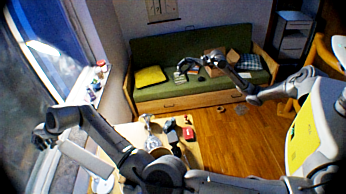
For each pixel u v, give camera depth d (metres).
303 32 2.328
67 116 0.432
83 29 1.388
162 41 2.234
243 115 2.078
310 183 0.302
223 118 2.083
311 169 0.345
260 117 2.018
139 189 0.875
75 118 0.453
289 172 0.503
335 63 1.059
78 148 0.577
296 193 0.287
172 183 0.348
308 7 2.803
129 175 0.395
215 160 1.689
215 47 2.324
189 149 1.025
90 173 0.834
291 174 0.488
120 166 0.408
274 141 1.747
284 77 2.523
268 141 1.759
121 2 2.025
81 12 1.294
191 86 1.994
